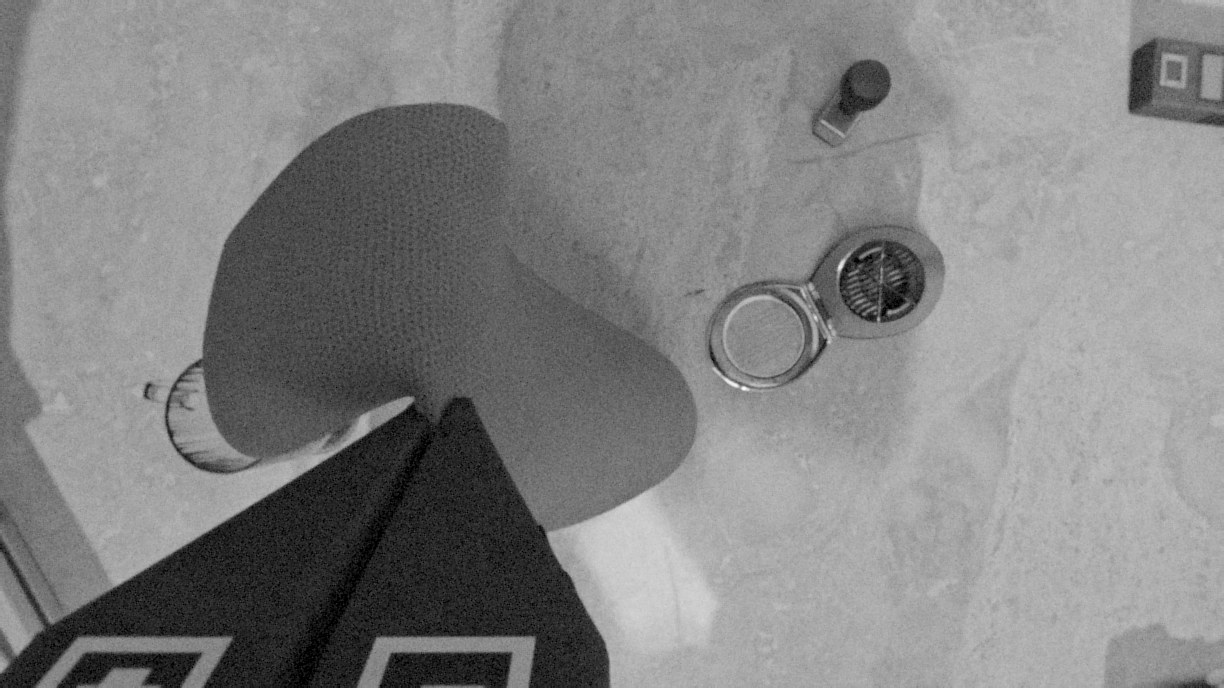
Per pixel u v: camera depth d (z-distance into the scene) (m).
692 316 0.595
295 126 0.607
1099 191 0.603
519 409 0.198
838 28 0.614
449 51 0.612
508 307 0.205
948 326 0.594
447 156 0.173
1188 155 0.606
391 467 0.126
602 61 0.612
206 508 0.582
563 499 0.255
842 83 0.539
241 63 0.611
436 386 0.147
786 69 0.611
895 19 0.615
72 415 0.588
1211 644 0.574
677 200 0.602
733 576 0.578
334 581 0.099
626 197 0.603
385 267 0.157
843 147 0.606
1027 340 0.594
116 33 0.614
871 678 0.572
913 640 0.575
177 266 0.598
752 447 0.587
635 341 0.442
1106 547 0.580
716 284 0.597
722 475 0.585
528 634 0.086
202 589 0.094
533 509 0.233
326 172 0.173
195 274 0.597
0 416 0.588
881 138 0.607
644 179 0.604
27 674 0.081
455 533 0.106
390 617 0.089
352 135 0.175
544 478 0.224
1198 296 0.596
